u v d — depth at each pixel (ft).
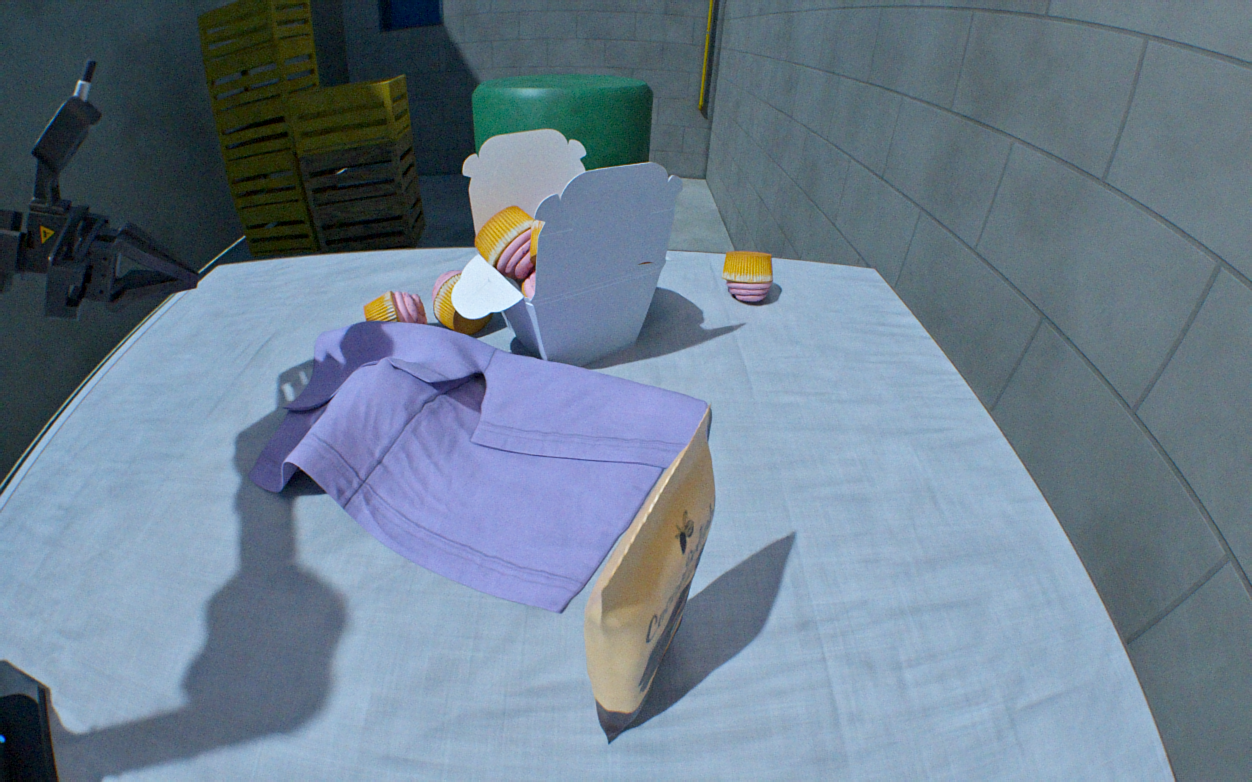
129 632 0.713
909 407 1.495
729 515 1.146
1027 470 1.307
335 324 1.650
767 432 1.365
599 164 4.302
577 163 1.537
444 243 8.053
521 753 0.727
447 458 1.166
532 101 3.796
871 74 3.245
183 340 1.545
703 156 11.325
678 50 9.595
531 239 1.252
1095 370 1.525
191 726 0.620
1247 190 0.738
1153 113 1.043
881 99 3.149
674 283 1.985
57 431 1.097
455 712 0.766
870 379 1.591
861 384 1.566
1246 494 0.820
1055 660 0.847
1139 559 1.237
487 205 1.420
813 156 4.629
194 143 6.444
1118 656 0.828
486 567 0.990
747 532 1.112
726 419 1.394
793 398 1.485
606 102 3.937
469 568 0.985
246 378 1.394
